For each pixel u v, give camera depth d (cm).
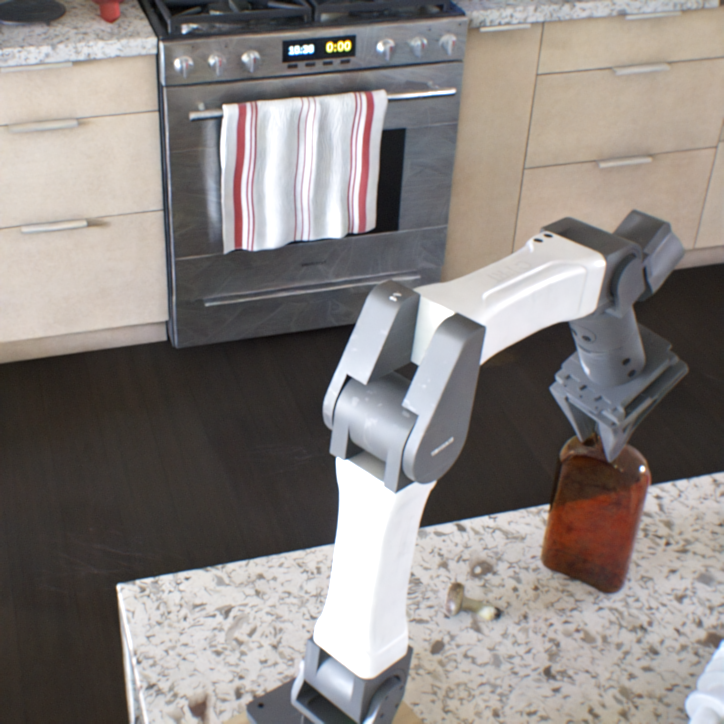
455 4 290.8
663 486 140.0
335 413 87.3
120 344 324.4
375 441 85.1
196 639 119.5
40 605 244.2
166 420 297.1
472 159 313.7
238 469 281.4
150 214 297.2
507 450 288.4
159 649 118.4
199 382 311.0
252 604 123.6
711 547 131.4
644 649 119.0
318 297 314.3
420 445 82.4
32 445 288.2
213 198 292.3
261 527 264.6
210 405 302.6
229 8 283.4
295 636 120.0
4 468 280.8
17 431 292.8
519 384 311.6
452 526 133.9
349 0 297.6
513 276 90.0
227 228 290.0
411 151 300.0
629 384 109.2
